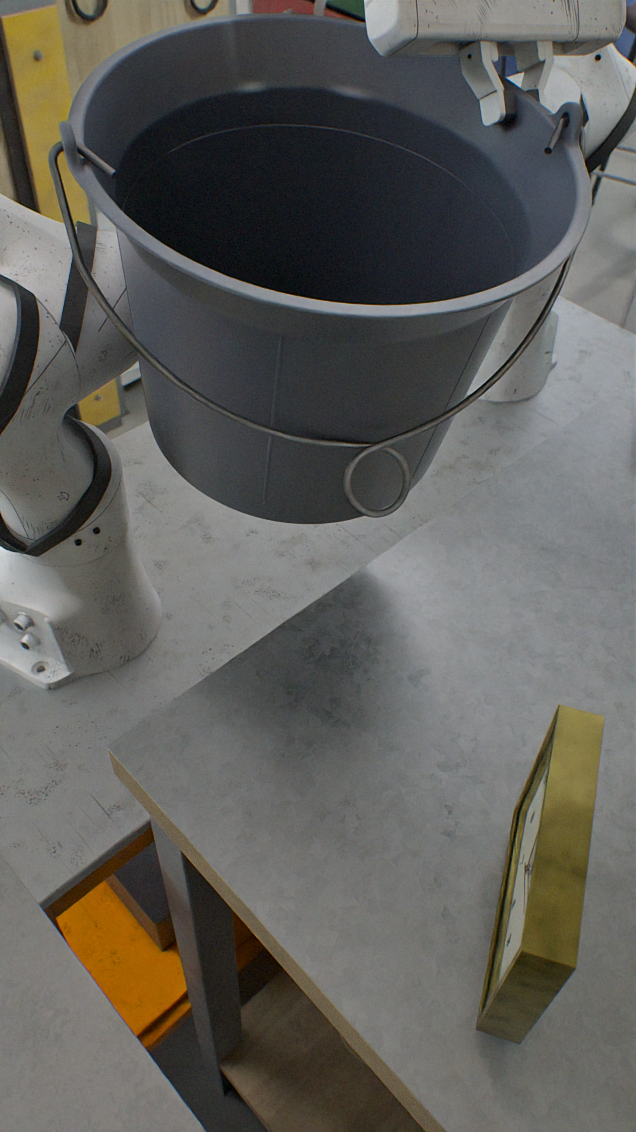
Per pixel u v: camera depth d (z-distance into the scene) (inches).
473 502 34.11
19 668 34.87
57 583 32.20
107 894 50.71
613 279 113.10
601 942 23.37
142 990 47.41
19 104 65.10
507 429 46.14
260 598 38.11
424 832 25.21
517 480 35.02
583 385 48.85
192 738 26.92
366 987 22.42
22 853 30.36
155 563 39.20
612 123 39.06
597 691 28.58
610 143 39.43
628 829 25.49
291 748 26.82
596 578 31.77
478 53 23.06
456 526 33.23
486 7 22.54
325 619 30.11
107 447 30.62
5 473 27.04
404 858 24.68
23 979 22.25
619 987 22.64
